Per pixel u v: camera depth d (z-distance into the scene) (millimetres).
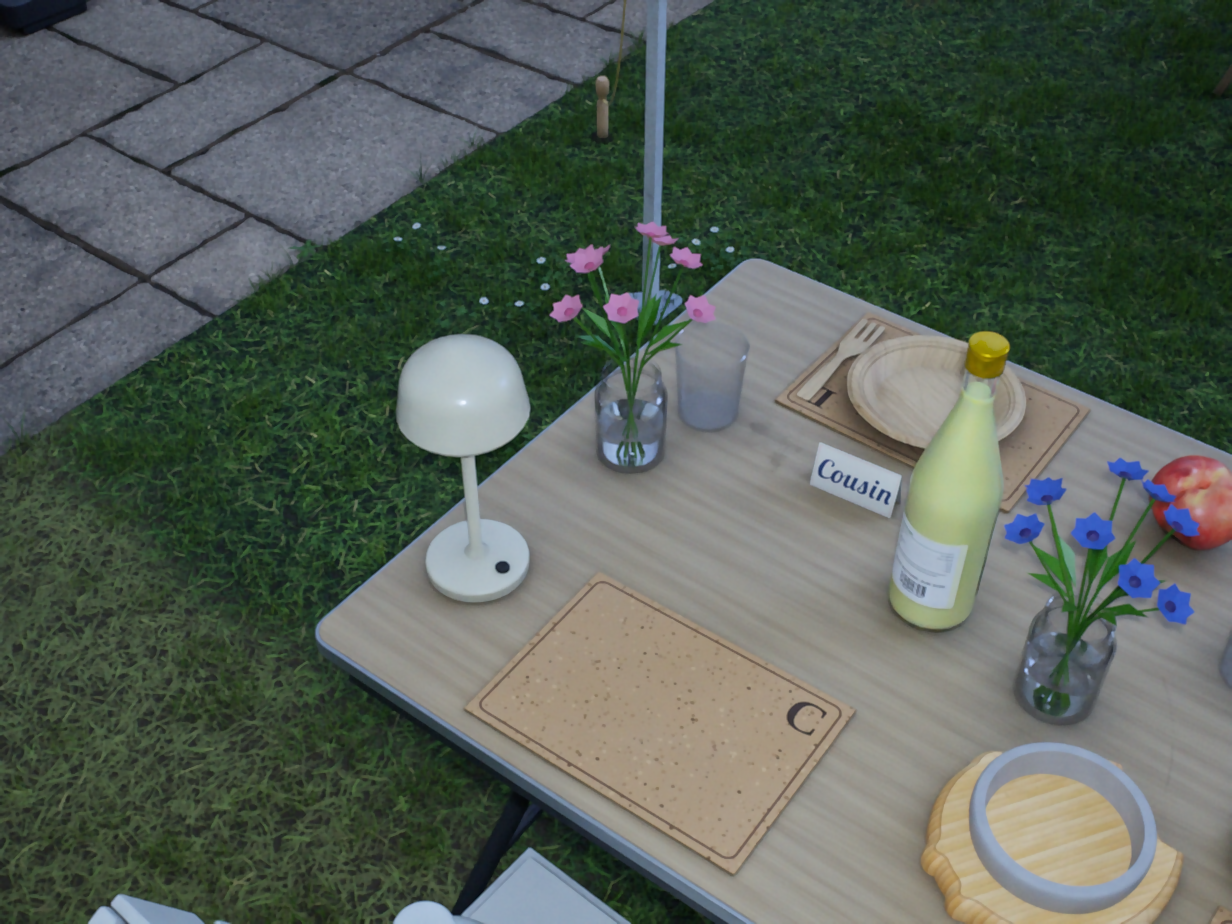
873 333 1624
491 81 3586
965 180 3247
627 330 2834
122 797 2035
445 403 1163
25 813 2013
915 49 3715
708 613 1322
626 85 3559
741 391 1555
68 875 1941
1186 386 2714
